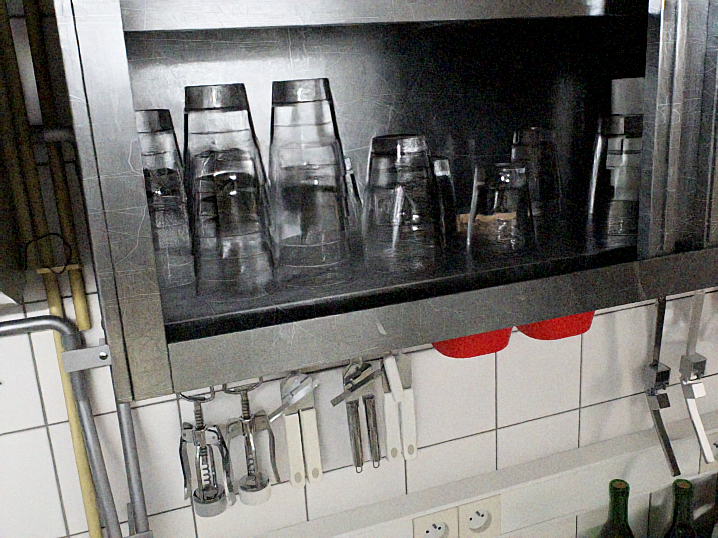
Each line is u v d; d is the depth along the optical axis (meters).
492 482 1.108
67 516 0.912
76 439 0.876
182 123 0.845
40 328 0.816
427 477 1.099
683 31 0.640
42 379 0.862
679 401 1.254
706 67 0.679
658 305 1.118
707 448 1.182
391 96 0.929
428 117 0.955
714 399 1.285
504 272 0.692
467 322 0.628
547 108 1.016
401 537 1.044
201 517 0.979
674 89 0.652
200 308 0.619
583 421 1.186
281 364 0.574
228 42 0.837
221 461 0.970
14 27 0.766
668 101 0.657
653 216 0.683
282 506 1.020
